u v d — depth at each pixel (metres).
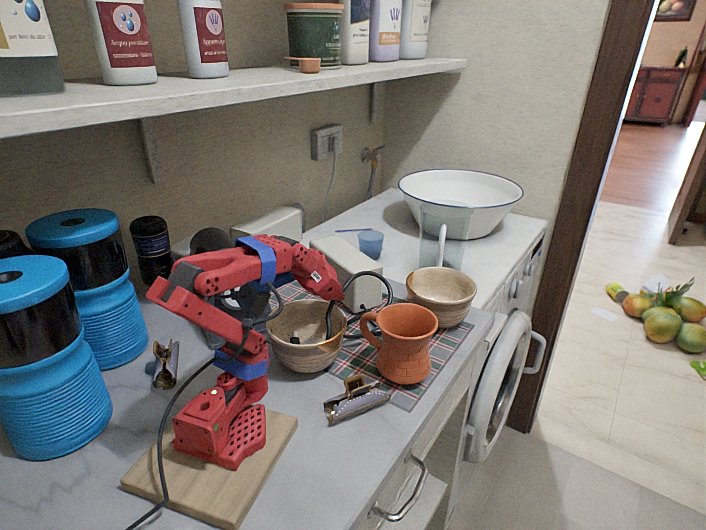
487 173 1.320
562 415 1.753
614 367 2.006
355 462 0.536
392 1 1.061
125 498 0.495
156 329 0.770
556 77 1.176
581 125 1.173
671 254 3.021
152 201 0.874
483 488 1.472
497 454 1.589
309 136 1.212
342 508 0.485
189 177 0.929
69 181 0.739
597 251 3.055
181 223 0.944
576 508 1.416
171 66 0.831
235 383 0.532
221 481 0.494
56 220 0.622
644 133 6.537
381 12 1.057
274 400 0.624
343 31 0.987
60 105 0.463
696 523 1.382
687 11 6.535
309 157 1.236
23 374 0.483
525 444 1.629
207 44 0.696
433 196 1.349
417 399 0.627
